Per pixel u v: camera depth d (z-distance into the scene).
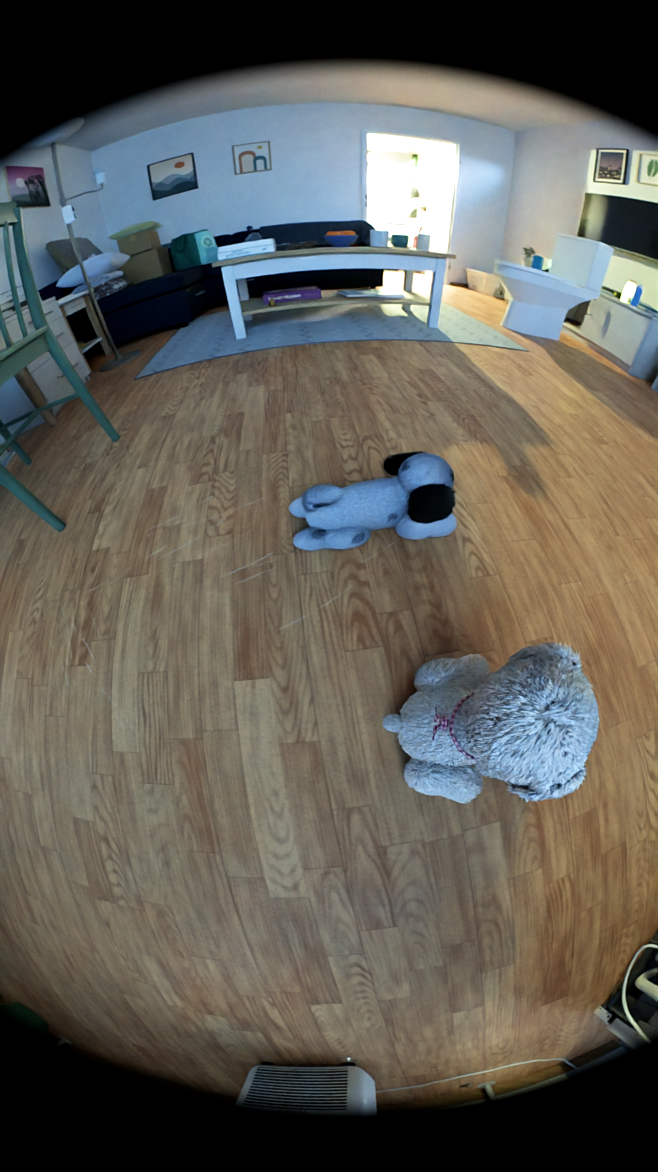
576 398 0.890
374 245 0.824
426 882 0.301
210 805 0.360
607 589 0.513
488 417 0.771
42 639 0.475
